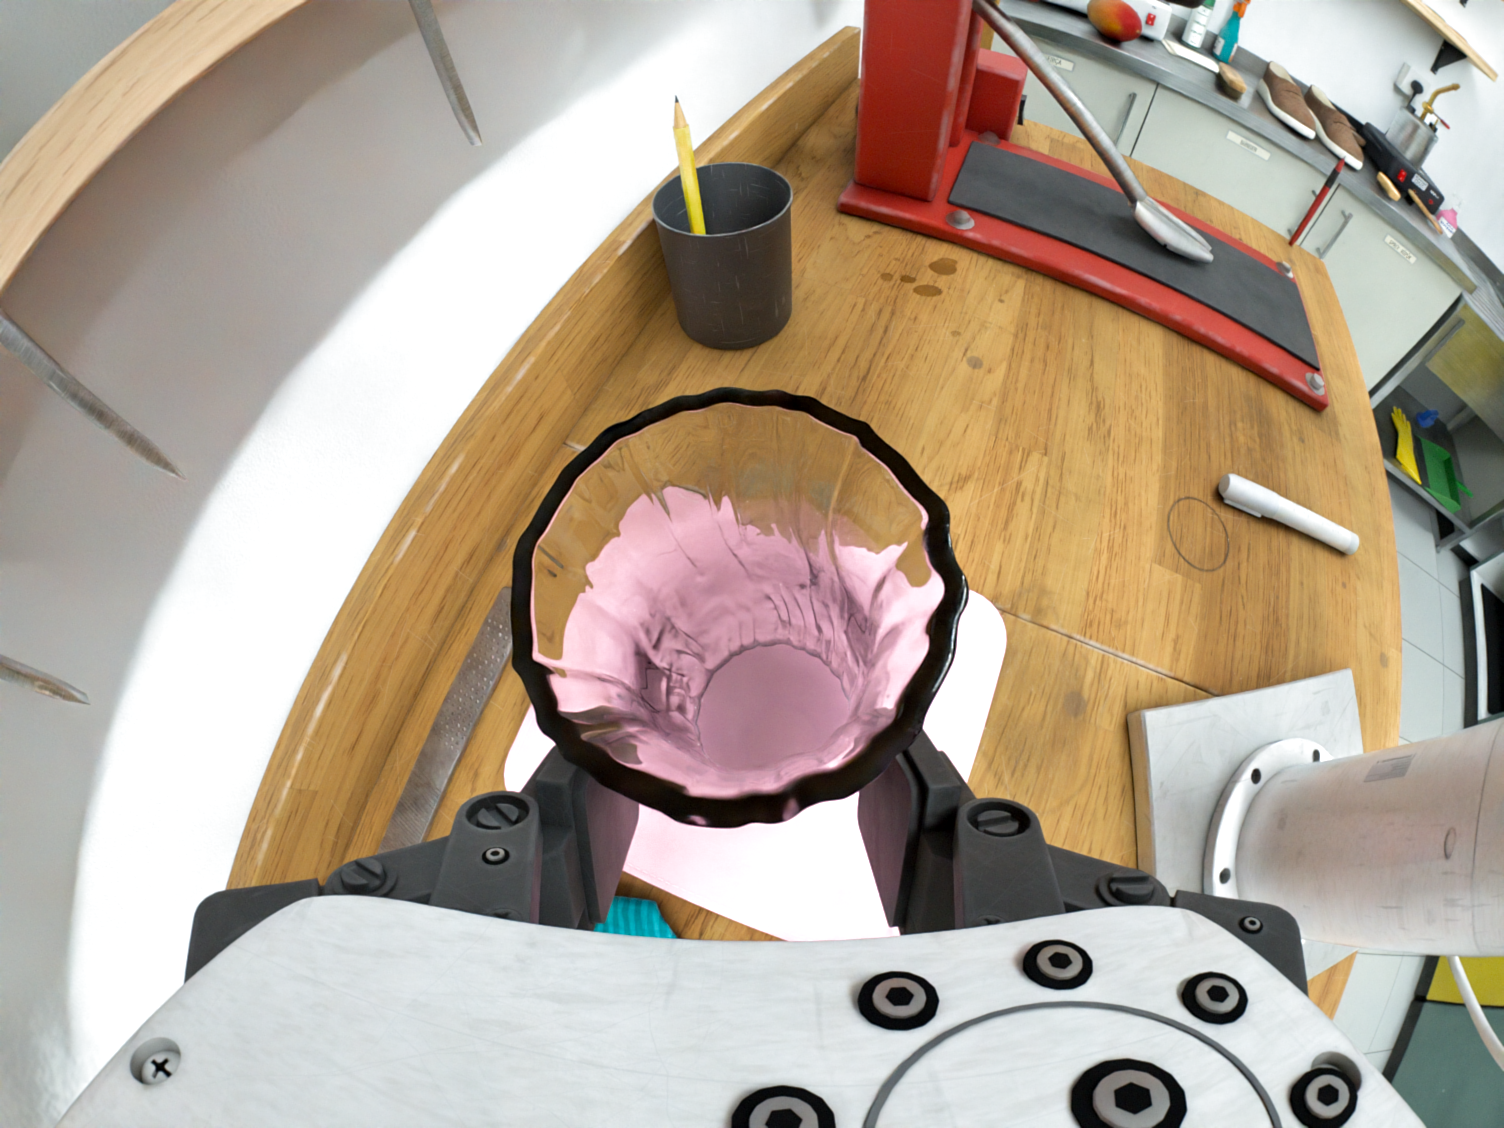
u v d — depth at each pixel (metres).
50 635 0.088
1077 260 0.371
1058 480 0.313
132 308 0.096
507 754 0.267
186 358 0.123
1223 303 0.349
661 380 0.356
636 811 0.114
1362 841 0.120
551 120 0.234
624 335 0.355
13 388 0.061
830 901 0.231
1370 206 0.622
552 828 0.075
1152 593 0.281
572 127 0.250
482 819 0.068
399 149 0.168
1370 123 0.633
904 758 0.088
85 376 0.087
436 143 0.182
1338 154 0.612
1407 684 0.981
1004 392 0.340
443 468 0.255
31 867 0.065
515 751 0.265
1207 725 0.233
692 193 0.279
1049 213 0.390
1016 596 0.287
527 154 0.233
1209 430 0.323
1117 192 0.409
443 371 0.250
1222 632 0.268
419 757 0.262
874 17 0.274
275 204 0.131
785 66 0.424
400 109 0.157
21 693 0.075
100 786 0.108
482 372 0.277
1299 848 0.154
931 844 0.074
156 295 0.103
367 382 0.208
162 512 0.131
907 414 0.336
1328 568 0.276
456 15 0.150
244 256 0.129
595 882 0.079
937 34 0.269
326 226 0.156
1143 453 0.318
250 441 0.161
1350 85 0.619
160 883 0.134
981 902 0.053
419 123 0.169
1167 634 0.271
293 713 0.208
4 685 0.067
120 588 0.117
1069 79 0.848
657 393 0.351
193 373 0.128
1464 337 0.612
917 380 0.346
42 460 0.078
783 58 0.413
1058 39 0.761
